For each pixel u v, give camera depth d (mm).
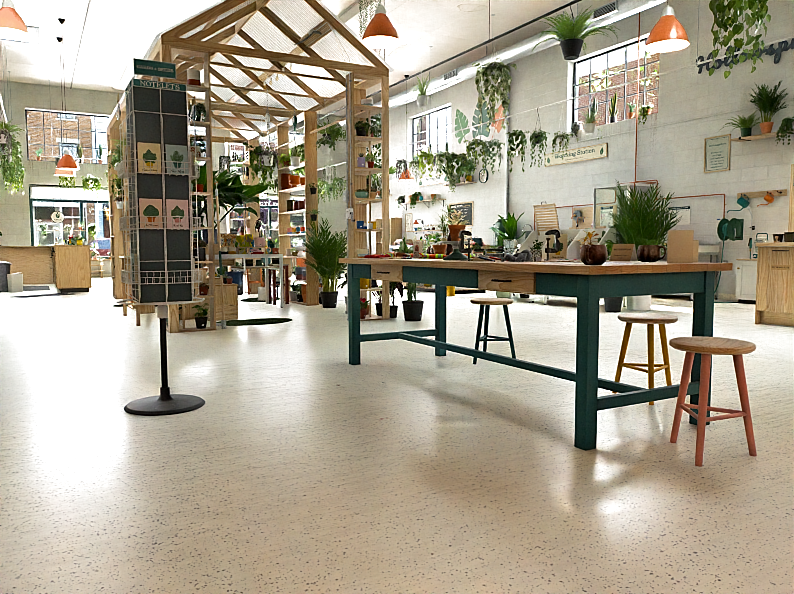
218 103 8697
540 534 1880
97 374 4287
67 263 12205
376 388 3839
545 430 2949
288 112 9624
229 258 9262
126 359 4864
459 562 1714
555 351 5189
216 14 6385
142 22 12862
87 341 5813
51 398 3603
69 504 2109
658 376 4175
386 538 1857
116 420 3139
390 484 2280
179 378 4149
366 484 2281
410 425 3037
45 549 1794
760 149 9614
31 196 17920
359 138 7284
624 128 11801
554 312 8305
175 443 2766
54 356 5008
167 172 3195
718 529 1910
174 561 1723
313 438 2834
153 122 3184
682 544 1815
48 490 2232
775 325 6855
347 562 1716
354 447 2705
